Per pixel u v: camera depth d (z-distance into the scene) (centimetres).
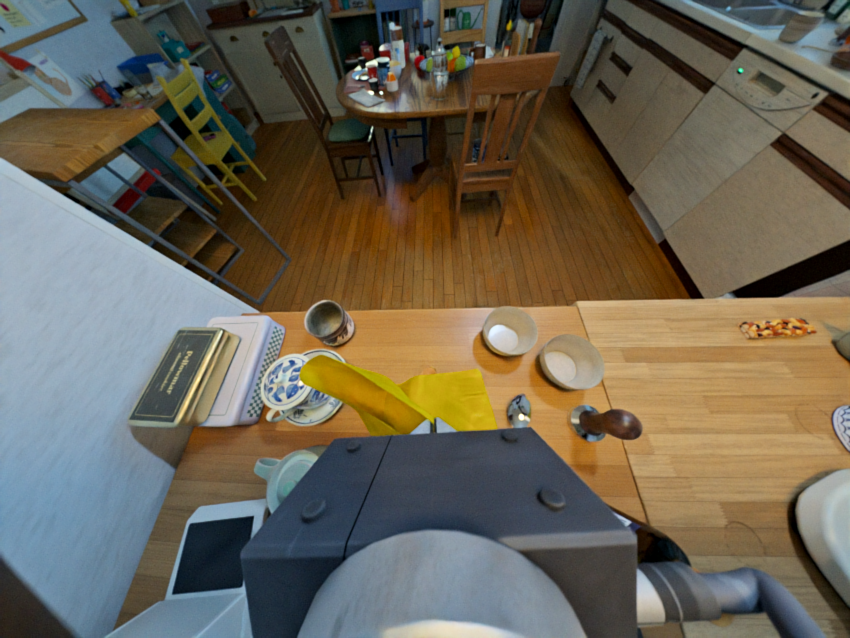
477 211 189.5
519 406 35.6
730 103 112.9
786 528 27.3
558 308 43.5
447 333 42.8
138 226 93.5
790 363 35.9
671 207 144.9
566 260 160.2
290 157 252.1
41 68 140.0
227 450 36.3
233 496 33.3
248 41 230.5
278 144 268.2
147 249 33.2
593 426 30.8
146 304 33.1
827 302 40.1
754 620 24.2
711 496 29.3
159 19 203.6
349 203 206.6
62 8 146.8
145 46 183.6
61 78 148.4
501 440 8.4
